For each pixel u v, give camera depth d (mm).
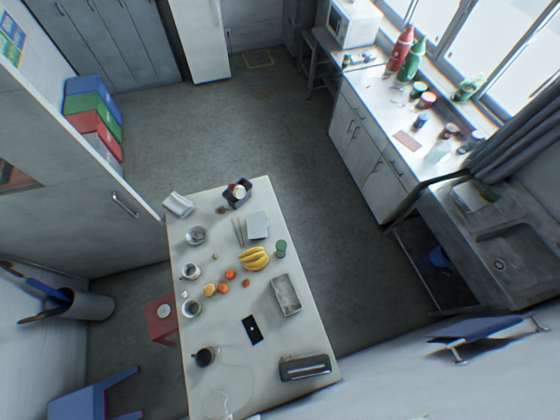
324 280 2228
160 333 1625
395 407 779
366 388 1045
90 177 1165
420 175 1726
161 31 2907
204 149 2946
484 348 1036
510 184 1675
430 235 2216
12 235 1387
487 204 1547
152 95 3394
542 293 1358
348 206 2584
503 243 1708
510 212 1599
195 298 1450
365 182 2418
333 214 2540
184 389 1854
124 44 2909
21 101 804
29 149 959
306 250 2360
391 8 2411
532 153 1386
